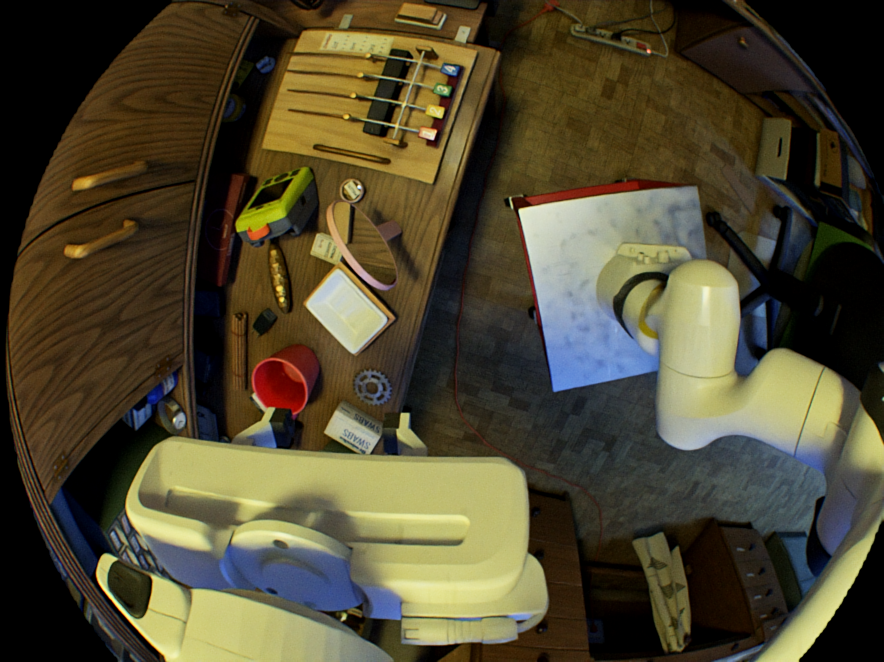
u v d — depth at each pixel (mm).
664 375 489
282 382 729
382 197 615
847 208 598
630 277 685
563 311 824
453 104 531
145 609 83
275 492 169
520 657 900
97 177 211
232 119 546
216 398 799
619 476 1610
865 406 187
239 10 292
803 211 1021
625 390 1454
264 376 685
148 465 162
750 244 1178
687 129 1059
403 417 238
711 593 1420
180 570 141
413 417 1571
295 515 162
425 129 511
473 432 1575
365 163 576
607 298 753
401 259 653
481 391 1503
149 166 323
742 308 1165
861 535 93
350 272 630
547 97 1086
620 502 1667
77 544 452
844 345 500
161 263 424
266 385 691
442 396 1525
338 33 482
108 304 332
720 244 1202
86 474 423
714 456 1542
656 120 1066
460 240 1299
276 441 232
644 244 744
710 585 1459
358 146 565
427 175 578
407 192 609
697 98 1000
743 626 1063
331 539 143
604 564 1843
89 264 275
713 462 1554
